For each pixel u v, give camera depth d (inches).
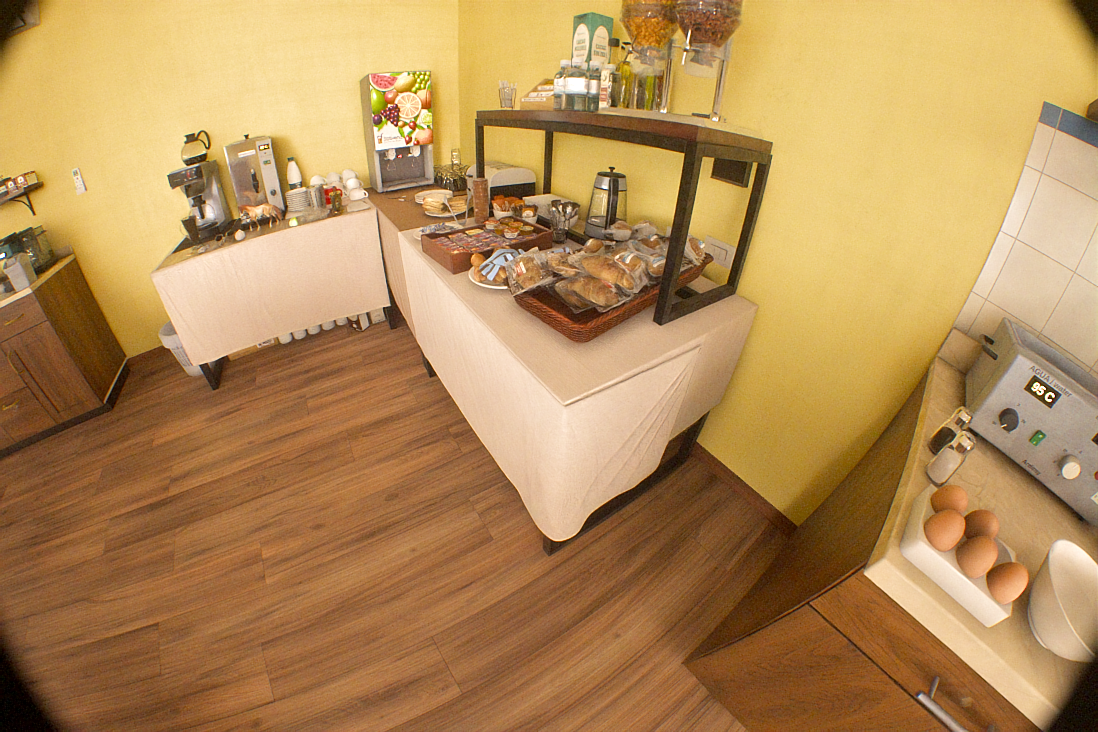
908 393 27.10
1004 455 13.56
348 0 56.82
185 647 24.30
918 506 11.40
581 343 30.96
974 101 14.46
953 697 7.24
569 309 34.65
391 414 61.73
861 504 19.56
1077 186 9.60
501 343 30.71
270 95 59.59
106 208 45.91
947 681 7.73
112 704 14.32
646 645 33.63
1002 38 10.15
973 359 20.10
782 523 44.36
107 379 51.43
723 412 49.71
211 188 57.60
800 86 26.70
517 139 70.74
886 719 10.37
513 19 57.19
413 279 53.22
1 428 29.13
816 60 24.16
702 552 43.26
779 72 27.71
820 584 15.16
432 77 79.41
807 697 15.69
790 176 31.68
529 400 29.55
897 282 25.83
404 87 65.86
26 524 24.57
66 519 29.51
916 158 20.65
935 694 8.12
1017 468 12.53
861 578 12.25
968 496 11.84
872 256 27.27
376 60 69.25
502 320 33.40
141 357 65.03
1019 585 5.89
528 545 44.24
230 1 41.96
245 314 59.56
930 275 22.88
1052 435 10.13
